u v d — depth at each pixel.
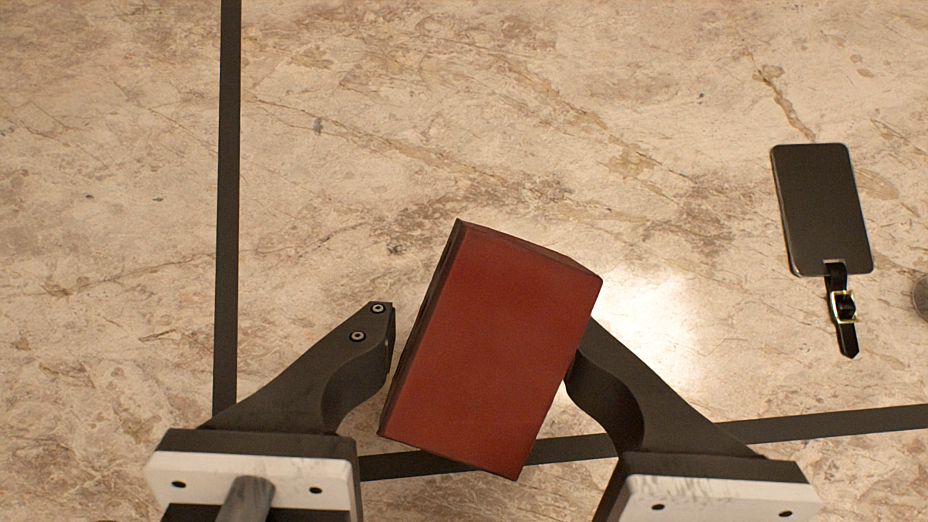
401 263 0.299
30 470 0.273
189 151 0.311
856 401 0.286
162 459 0.101
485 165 0.312
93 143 0.312
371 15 0.333
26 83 0.319
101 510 0.269
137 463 0.274
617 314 0.295
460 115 0.319
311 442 0.107
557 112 0.321
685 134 0.319
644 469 0.108
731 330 0.294
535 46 0.330
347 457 0.105
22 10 0.330
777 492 0.106
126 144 0.312
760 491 0.106
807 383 0.288
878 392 0.288
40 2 0.331
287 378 0.135
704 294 0.298
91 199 0.304
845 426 0.283
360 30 0.331
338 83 0.323
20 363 0.284
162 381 0.283
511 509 0.272
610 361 0.152
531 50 0.329
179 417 0.279
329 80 0.323
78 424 0.278
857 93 0.326
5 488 0.271
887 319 0.296
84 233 0.300
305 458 0.104
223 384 0.283
